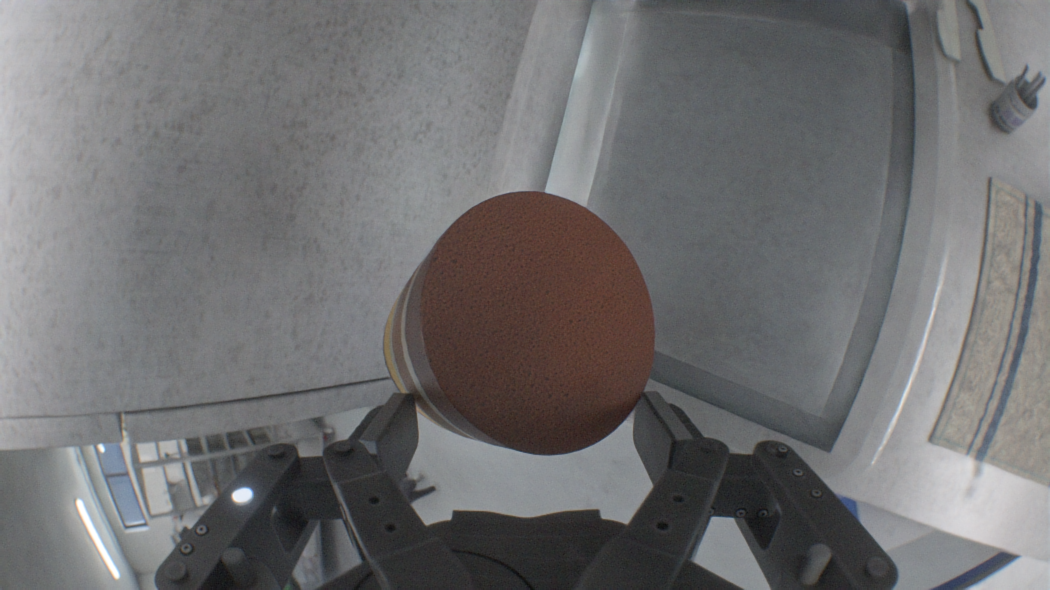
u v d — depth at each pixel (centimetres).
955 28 13.7
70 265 11.4
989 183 15.4
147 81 12.3
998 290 15.3
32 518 64.1
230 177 18.8
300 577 385.6
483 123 33.5
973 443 16.0
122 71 10.7
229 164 18.5
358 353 30.8
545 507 151.2
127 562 255.5
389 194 28.6
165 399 18.1
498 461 166.2
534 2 32.4
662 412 11.5
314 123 22.0
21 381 8.5
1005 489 12.1
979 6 10.2
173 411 19.0
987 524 12.6
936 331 20.0
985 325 16.3
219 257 19.7
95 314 13.3
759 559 7.1
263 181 20.6
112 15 8.5
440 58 27.5
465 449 178.4
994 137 14.1
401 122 27.2
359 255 28.2
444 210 33.5
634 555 5.0
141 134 13.3
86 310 12.8
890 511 20.9
